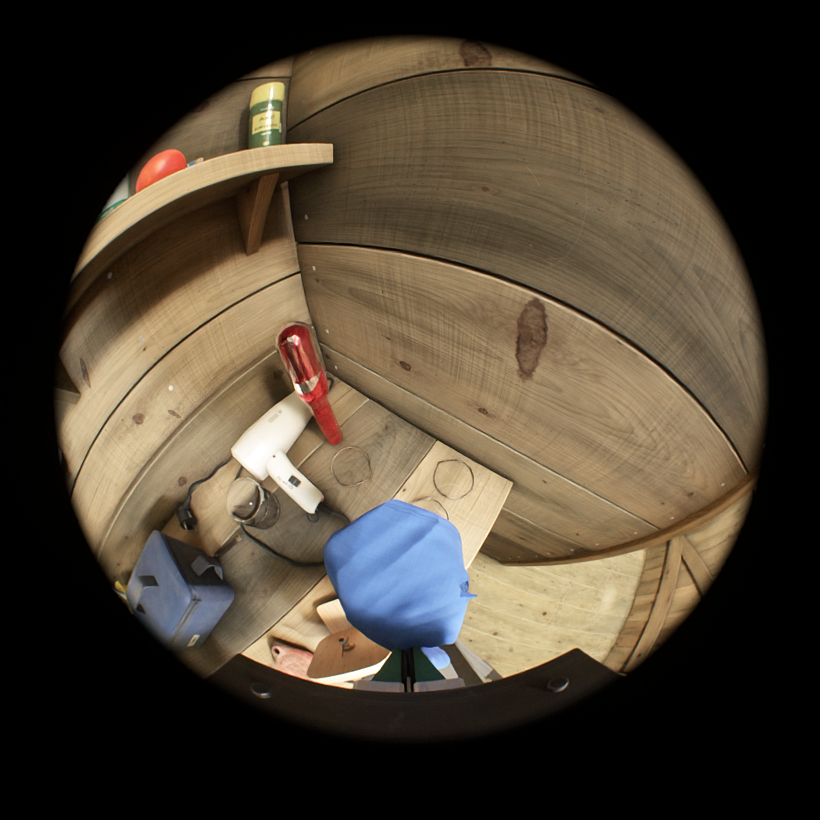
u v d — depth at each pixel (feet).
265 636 0.410
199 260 0.545
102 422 0.264
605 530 0.837
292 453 1.131
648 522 0.584
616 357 0.443
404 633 0.194
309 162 0.408
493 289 0.577
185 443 0.752
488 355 0.736
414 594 0.261
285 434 1.025
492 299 0.599
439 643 0.180
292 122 0.356
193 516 0.712
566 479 0.843
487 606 2.112
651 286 0.270
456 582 0.286
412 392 1.145
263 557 0.720
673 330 0.272
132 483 0.428
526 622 1.788
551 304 0.496
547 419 0.732
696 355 0.233
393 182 0.488
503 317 0.615
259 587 0.603
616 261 0.307
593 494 0.773
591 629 1.260
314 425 1.266
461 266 0.600
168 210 0.191
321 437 1.216
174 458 0.693
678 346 0.276
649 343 0.347
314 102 0.260
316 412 0.942
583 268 0.379
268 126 0.262
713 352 0.175
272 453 0.941
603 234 0.289
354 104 0.270
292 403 1.122
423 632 0.192
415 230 0.581
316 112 0.311
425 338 0.861
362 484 1.052
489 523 0.926
